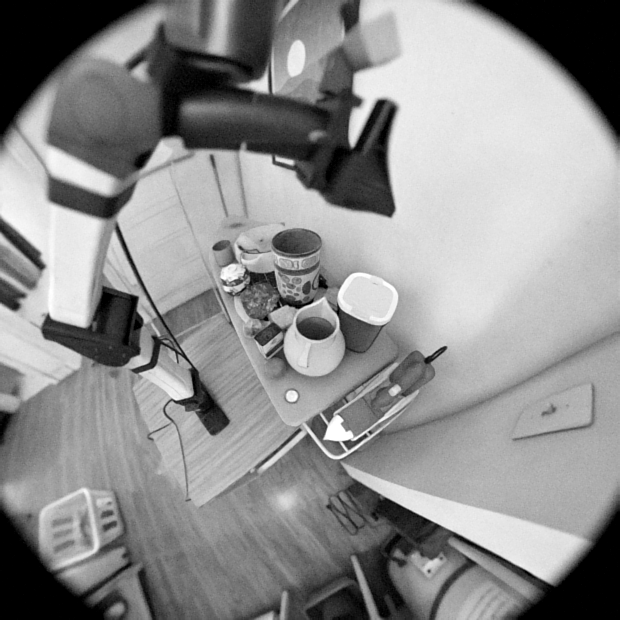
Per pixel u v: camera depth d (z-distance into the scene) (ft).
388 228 1.489
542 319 0.626
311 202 2.243
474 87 0.351
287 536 2.473
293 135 0.336
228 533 2.384
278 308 2.032
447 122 0.575
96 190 0.217
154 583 1.323
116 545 1.577
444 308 1.345
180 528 2.242
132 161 0.232
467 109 0.447
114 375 4.176
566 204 0.331
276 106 0.269
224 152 3.276
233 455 1.385
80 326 0.419
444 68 0.374
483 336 1.082
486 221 0.750
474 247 0.907
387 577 1.756
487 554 0.892
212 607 1.271
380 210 0.562
